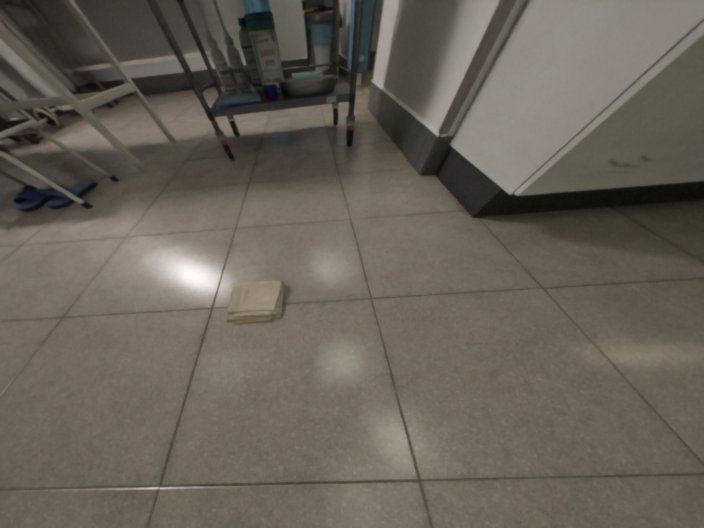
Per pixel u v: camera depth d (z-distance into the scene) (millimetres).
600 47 250
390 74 785
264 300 377
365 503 223
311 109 1193
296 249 477
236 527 219
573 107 281
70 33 1569
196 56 1587
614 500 211
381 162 715
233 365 325
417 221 506
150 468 255
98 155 982
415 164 658
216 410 288
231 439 267
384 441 254
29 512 239
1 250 563
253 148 887
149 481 247
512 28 350
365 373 303
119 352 353
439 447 246
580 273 380
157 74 1813
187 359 336
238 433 270
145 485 246
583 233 440
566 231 448
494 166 414
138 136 1123
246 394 298
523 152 354
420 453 244
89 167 894
